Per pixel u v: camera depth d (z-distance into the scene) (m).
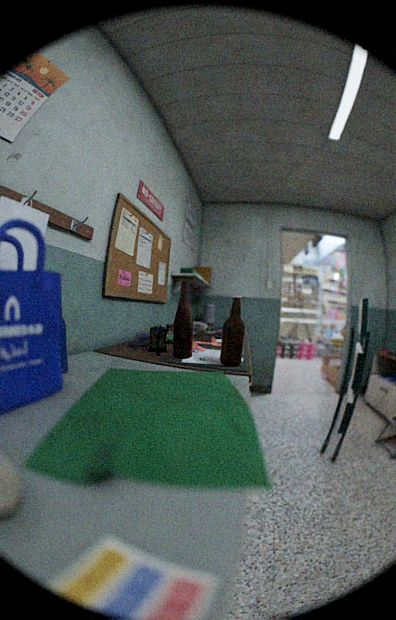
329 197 1.556
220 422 0.278
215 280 2.182
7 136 0.127
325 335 4.078
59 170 0.371
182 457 0.190
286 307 4.494
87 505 0.091
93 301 0.668
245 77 0.440
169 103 0.697
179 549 0.066
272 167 1.338
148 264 1.044
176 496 0.129
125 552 0.053
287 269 4.278
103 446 0.181
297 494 0.622
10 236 0.223
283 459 0.943
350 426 1.153
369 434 0.955
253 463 0.181
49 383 0.269
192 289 2.039
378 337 1.695
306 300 4.274
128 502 0.110
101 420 0.240
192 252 1.935
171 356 0.687
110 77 0.288
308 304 4.405
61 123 0.272
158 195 1.067
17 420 0.166
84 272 0.603
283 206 1.950
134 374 0.470
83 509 0.084
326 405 1.626
